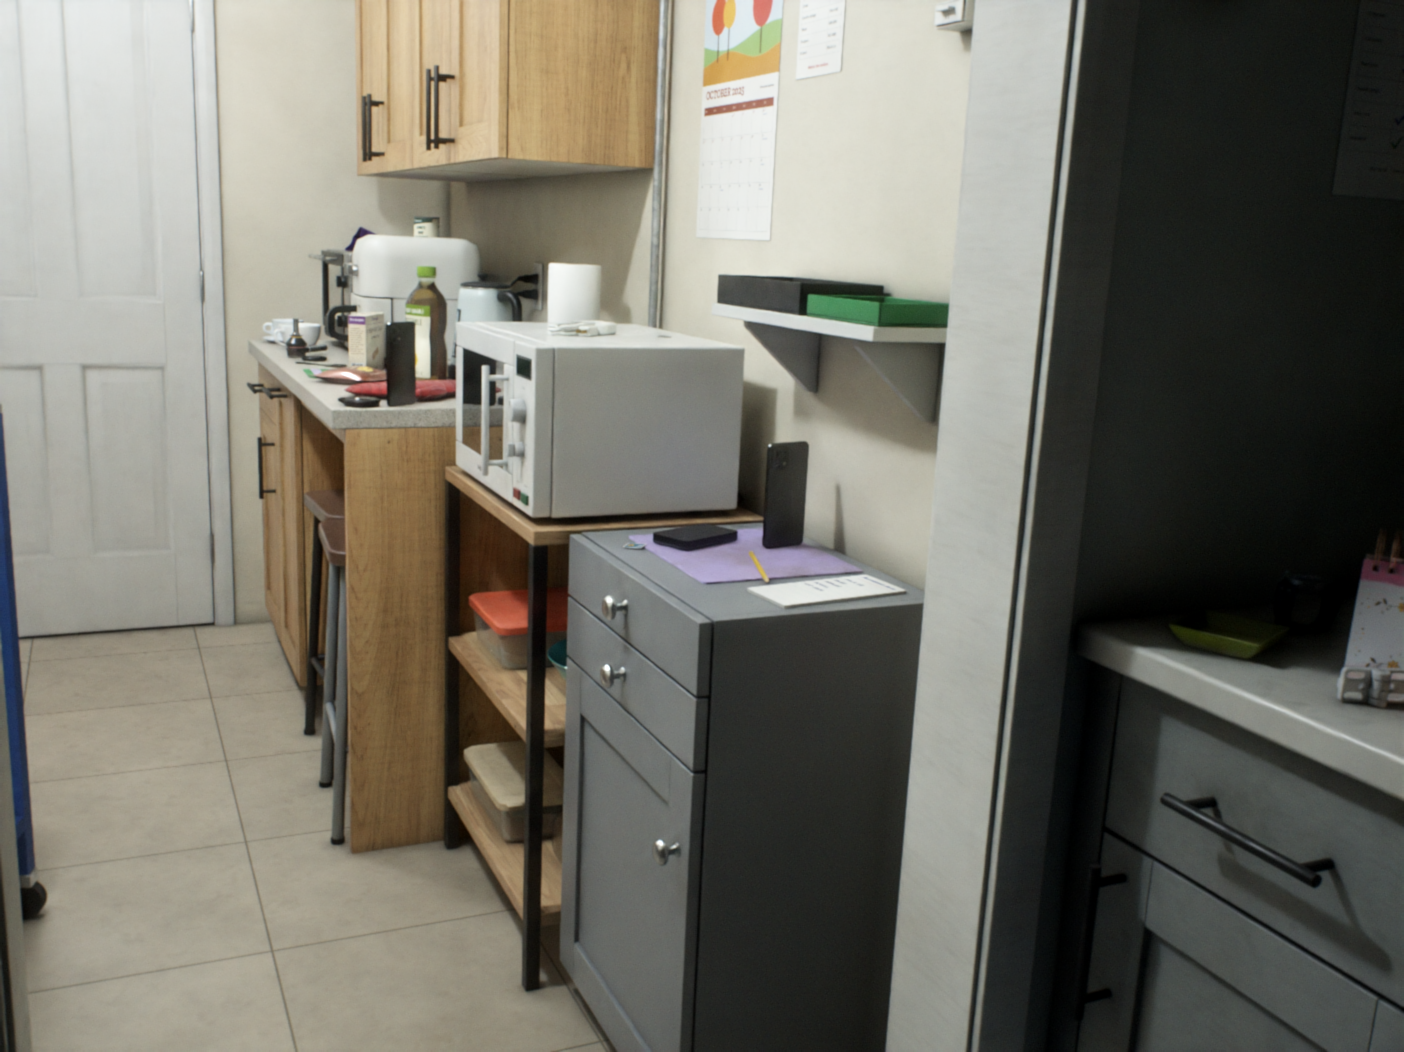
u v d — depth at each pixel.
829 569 1.881
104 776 2.983
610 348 2.052
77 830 2.718
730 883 1.709
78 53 3.638
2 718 1.014
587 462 2.078
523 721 2.175
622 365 2.066
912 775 1.453
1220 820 1.188
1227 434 1.347
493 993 2.206
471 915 2.453
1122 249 1.240
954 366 1.343
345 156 3.976
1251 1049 1.178
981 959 1.360
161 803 2.860
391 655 2.613
